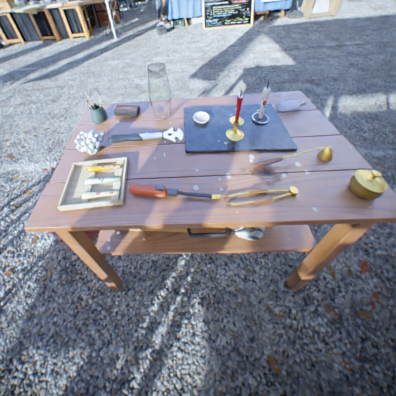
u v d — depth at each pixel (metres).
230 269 1.013
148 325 0.888
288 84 2.204
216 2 3.667
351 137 1.578
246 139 0.663
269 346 0.812
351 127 1.657
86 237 0.684
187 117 0.774
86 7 4.121
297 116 0.740
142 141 0.713
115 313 0.927
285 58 2.673
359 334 0.816
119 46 3.572
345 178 0.541
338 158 0.590
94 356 0.836
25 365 0.831
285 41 3.096
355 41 2.874
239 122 0.642
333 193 0.514
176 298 0.948
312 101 1.959
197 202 0.527
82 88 2.547
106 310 0.940
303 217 0.477
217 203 0.521
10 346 0.880
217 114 0.772
